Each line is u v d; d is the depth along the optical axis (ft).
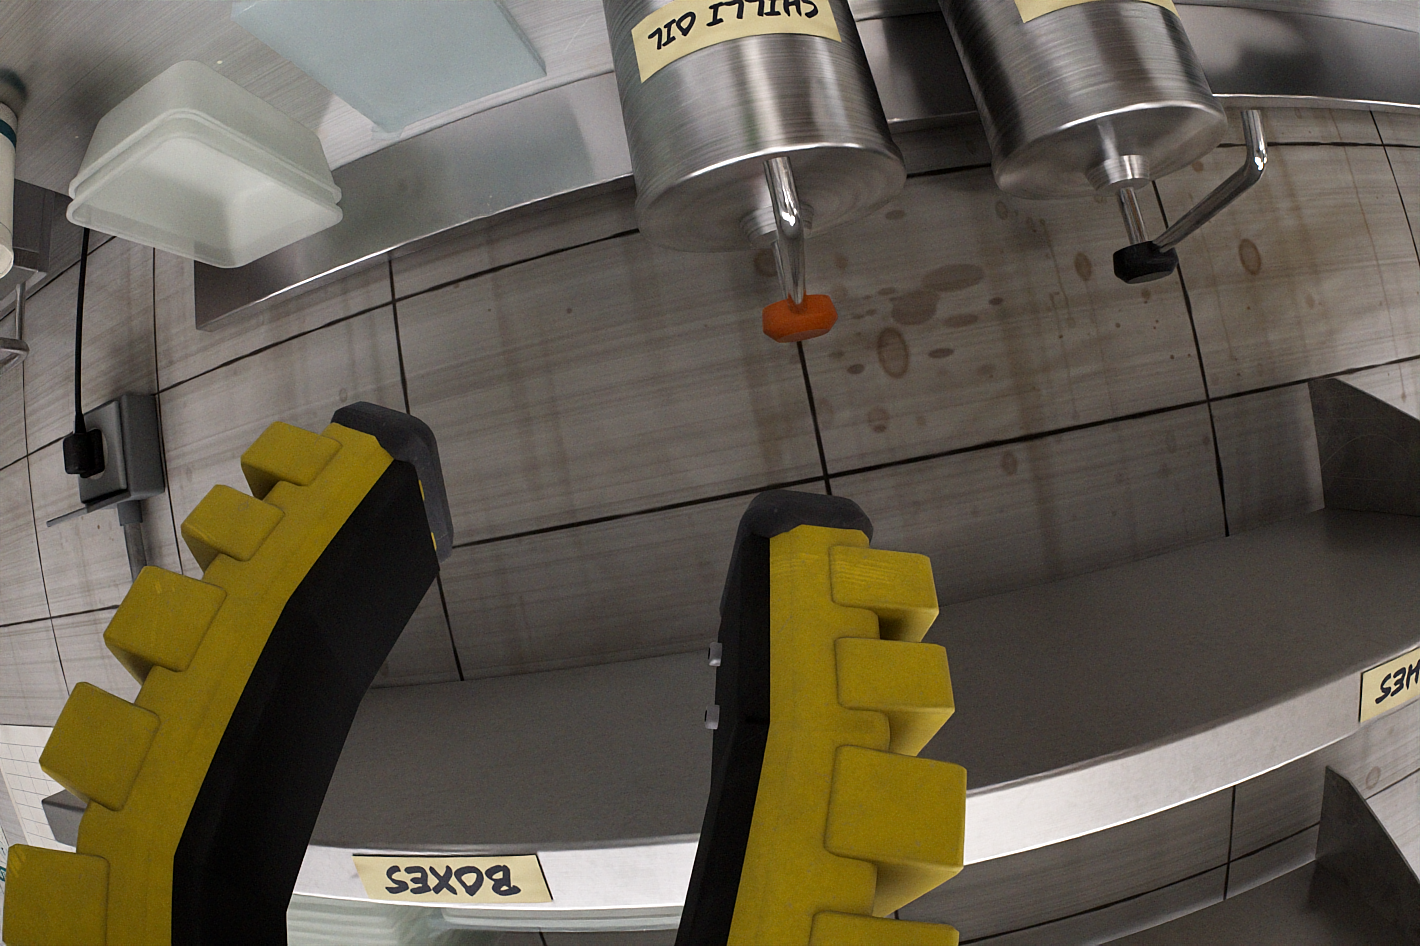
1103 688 0.852
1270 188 1.445
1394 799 1.411
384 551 0.229
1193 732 0.657
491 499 1.699
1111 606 1.201
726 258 1.620
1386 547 0.966
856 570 0.221
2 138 0.783
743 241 1.331
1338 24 1.276
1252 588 1.039
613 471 1.662
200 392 1.810
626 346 1.651
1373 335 1.414
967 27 1.103
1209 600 1.058
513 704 1.389
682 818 0.771
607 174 1.534
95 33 0.771
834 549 0.227
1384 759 1.421
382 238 1.604
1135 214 1.104
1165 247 1.024
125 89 0.960
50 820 0.880
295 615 0.187
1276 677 0.692
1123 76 0.908
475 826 0.813
